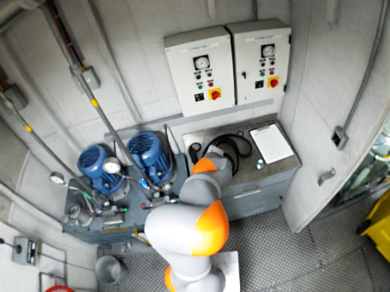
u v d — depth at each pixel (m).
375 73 0.508
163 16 0.875
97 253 1.898
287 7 0.895
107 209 1.302
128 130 1.350
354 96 0.663
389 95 0.469
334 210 1.675
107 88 1.121
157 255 1.831
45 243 1.228
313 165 1.157
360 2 0.438
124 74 1.078
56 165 1.540
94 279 1.658
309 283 1.393
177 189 1.462
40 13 0.686
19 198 1.055
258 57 0.956
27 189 1.224
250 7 0.890
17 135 1.204
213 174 0.735
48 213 1.392
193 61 0.923
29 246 0.872
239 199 1.490
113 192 1.385
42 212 1.322
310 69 0.939
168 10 0.856
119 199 1.470
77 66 0.580
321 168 1.063
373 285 1.141
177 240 0.462
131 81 1.122
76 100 1.130
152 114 1.335
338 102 0.784
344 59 0.655
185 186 0.673
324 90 0.871
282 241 1.712
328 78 0.810
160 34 0.945
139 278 1.695
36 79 0.947
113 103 1.210
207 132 1.531
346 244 1.511
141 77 1.115
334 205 1.751
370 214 1.537
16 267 0.795
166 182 1.454
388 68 0.439
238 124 1.520
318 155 1.075
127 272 1.718
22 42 0.757
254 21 0.929
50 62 0.902
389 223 1.068
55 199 1.541
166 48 0.855
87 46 0.902
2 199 0.921
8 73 0.849
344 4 0.520
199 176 0.697
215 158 0.870
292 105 1.274
